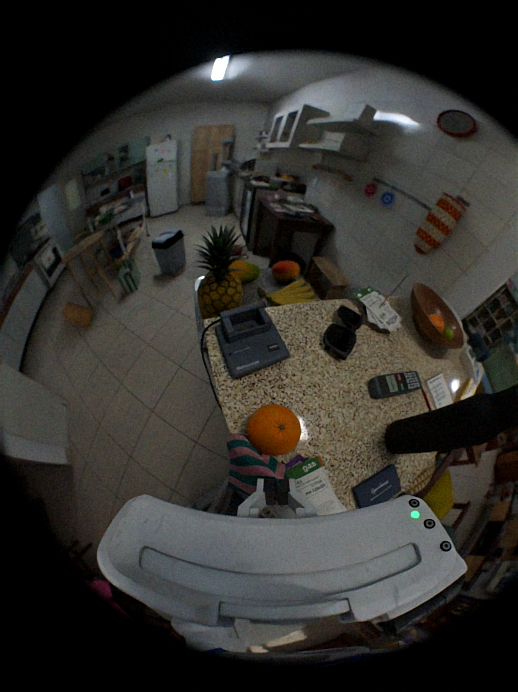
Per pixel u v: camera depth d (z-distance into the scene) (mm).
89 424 683
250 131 1474
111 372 944
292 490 108
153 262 1566
